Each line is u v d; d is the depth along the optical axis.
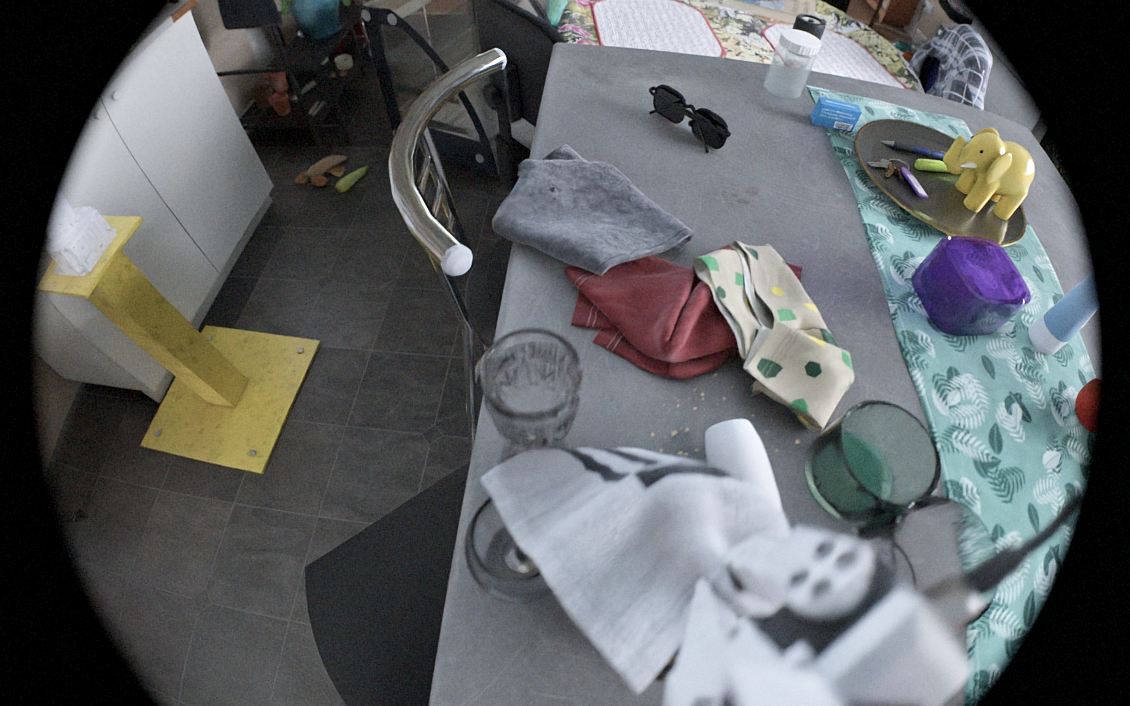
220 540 1.159
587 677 0.296
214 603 1.076
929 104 0.717
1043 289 0.498
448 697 0.286
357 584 0.582
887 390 0.416
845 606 0.098
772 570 0.124
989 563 0.089
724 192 0.553
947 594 0.090
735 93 0.680
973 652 0.296
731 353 0.432
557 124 0.616
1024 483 0.368
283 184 1.910
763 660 0.101
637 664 0.165
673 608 0.183
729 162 0.585
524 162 0.516
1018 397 0.415
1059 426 0.398
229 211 1.539
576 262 0.466
